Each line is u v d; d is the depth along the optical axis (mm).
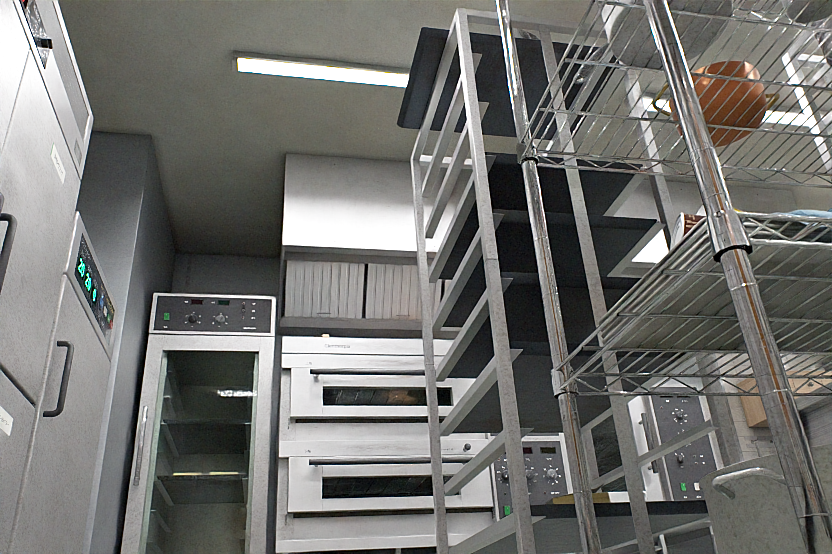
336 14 2861
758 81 1120
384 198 3618
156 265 3746
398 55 3081
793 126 3698
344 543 2896
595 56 1211
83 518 2527
